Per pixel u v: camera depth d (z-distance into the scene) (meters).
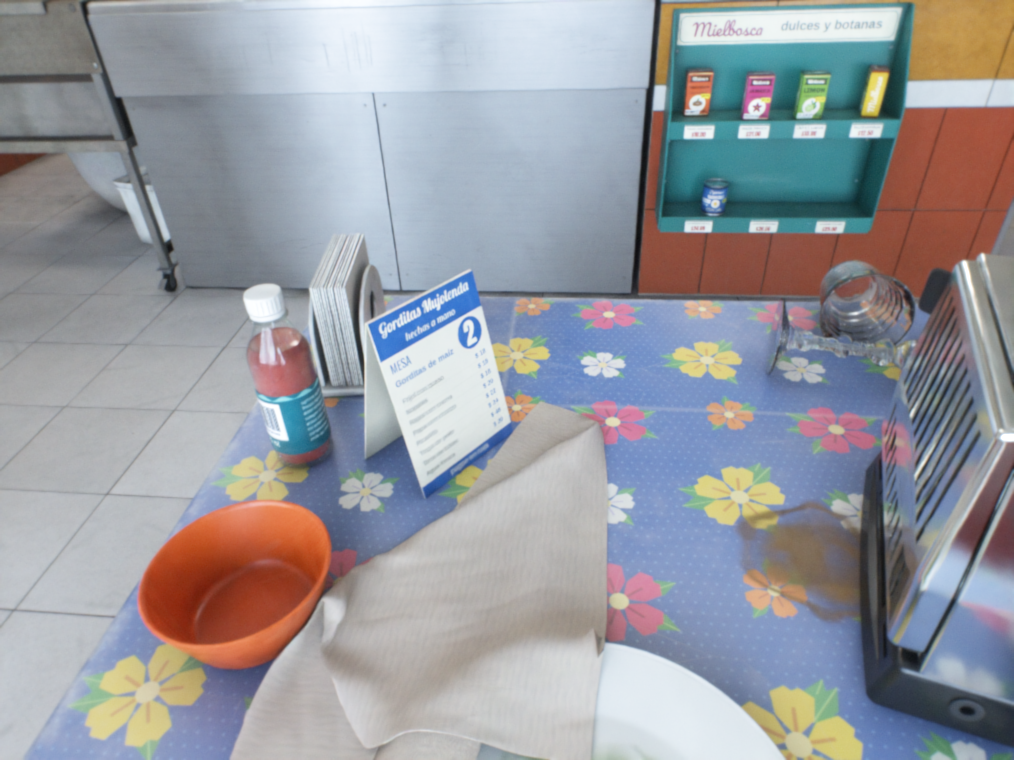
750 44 1.860
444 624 0.445
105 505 1.617
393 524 0.522
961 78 1.861
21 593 1.417
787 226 1.996
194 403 1.934
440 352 0.529
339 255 0.657
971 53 1.824
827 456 0.565
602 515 0.519
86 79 2.113
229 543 0.474
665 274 2.283
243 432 0.619
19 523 1.579
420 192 2.204
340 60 1.975
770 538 0.496
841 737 0.380
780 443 0.580
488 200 2.196
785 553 0.485
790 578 0.467
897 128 1.814
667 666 0.396
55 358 2.156
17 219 3.147
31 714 1.202
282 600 0.460
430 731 0.365
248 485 0.563
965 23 1.787
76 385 2.029
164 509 1.598
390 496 0.546
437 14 1.880
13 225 3.090
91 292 2.519
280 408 0.535
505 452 0.581
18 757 1.142
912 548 0.363
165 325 2.301
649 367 0.678
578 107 2.004
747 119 1.862
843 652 0.422
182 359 2.124
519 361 0.696
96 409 1.928
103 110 2.168
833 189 2.061
